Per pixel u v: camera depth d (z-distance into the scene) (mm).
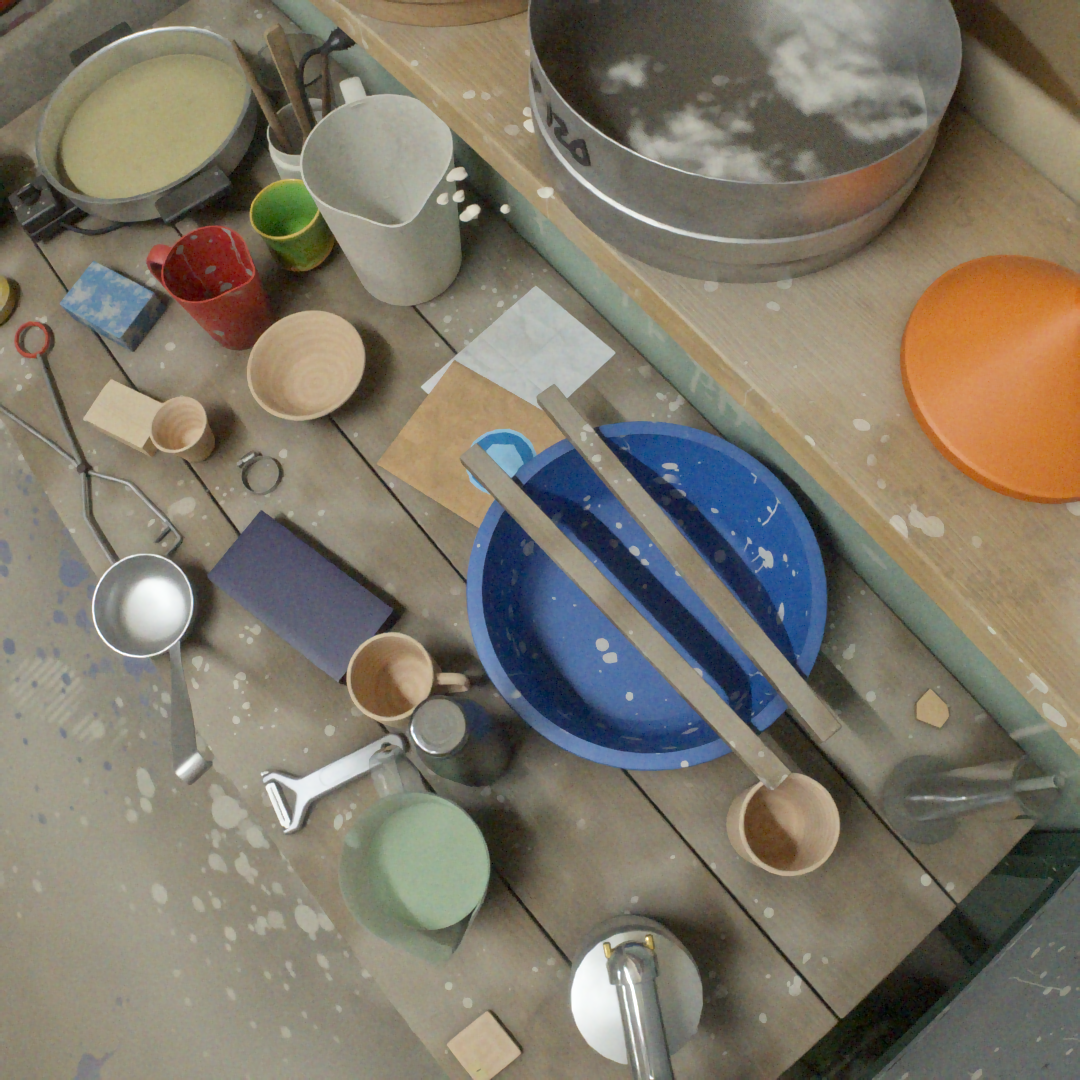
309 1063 1505
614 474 827
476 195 1085
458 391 1001
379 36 471
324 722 897
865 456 380
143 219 1060
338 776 863
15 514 1867
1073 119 388
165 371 1033
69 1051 1523
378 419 997
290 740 893
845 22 431
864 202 369
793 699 755
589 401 990
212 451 995
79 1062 1516
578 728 818
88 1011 1545
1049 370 340
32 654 1767
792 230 373
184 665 923
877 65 421
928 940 1512
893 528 371
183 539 966
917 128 407
